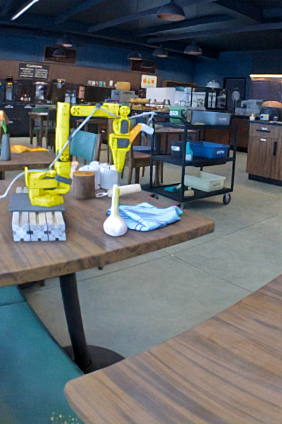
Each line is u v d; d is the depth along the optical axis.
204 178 3.873
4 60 7.435
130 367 0.311
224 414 0.249
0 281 0.449
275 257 2.357
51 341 0.627
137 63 11.016
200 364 0.335
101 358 1.064
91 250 0.630
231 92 12.065
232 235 2.777
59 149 0.760
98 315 1.412
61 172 0.767
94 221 0.800
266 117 4.882
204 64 12.791
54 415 0.387
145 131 0.889
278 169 4.756
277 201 3.970
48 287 1.559
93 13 7.210
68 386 0.251
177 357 0.345
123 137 0.863
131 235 0.744
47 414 0.382
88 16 7.475
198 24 7.611
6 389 0.403
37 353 0.563
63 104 0.758
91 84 9.742
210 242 2.588
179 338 0.387
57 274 0.545
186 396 0.274
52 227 0.635
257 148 4.987
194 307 1.625
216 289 1.845
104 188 1.125
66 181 0.781
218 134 6.197
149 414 0.237
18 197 0.746
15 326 0.635
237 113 8.513
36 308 1.326
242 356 0.356
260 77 11.176
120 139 0.858
